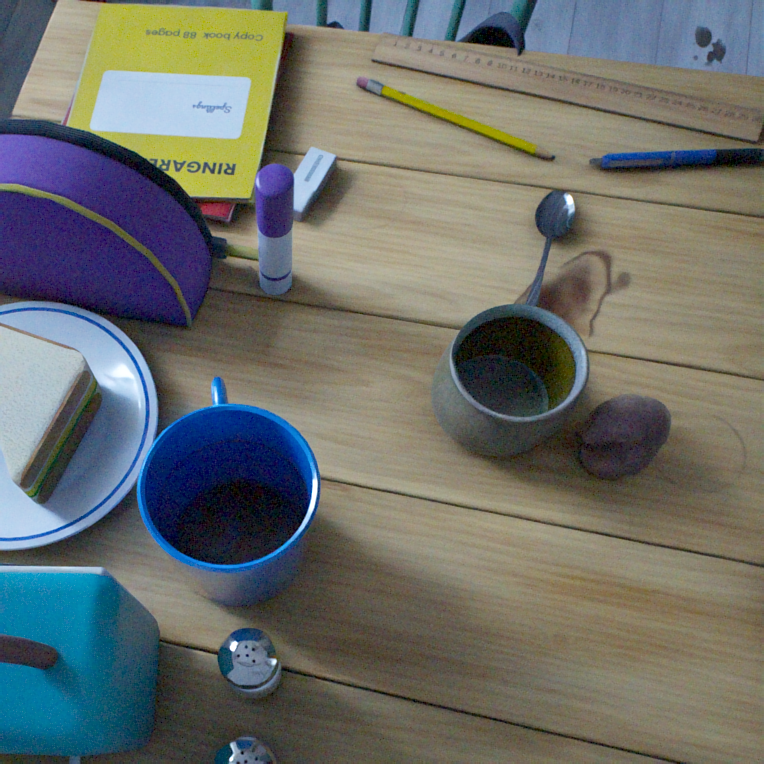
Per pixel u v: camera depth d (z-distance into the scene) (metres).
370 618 0.428
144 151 0.517
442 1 1.528
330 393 0.470
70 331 0.480
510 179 0.506
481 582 0.429
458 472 0.449
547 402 0.445
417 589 0.431
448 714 0.410
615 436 0.416
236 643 0.343
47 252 0.438
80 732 0.290
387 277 0.491
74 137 0.403
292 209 0.421
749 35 1.448
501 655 0.417
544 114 0.518
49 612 0.303
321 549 0.442
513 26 0.530
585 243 0.487
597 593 0.422
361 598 0.432
